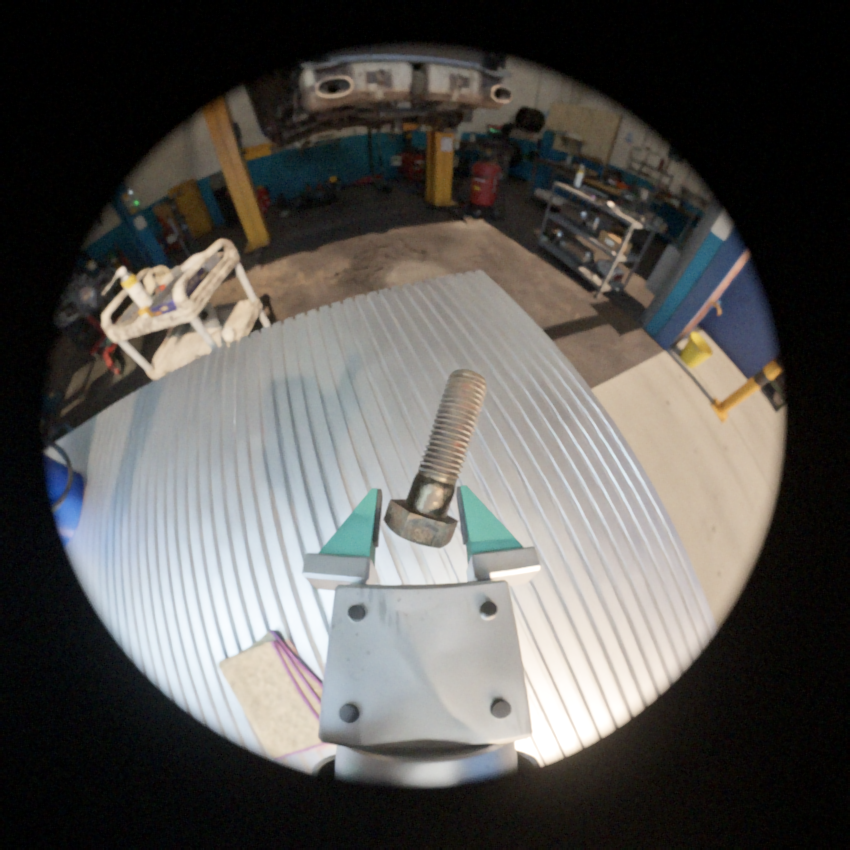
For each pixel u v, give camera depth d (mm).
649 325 1859
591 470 377
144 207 2682
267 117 970
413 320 548
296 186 4017
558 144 2798
